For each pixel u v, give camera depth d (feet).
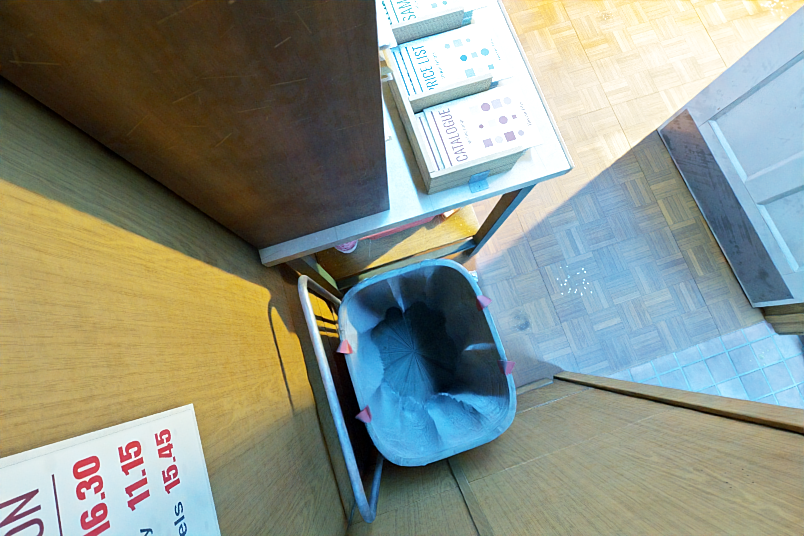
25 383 0.755
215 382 1.488
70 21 0.830
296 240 2.567
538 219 5.564
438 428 3.026
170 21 0.899
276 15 0.970
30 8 0.782
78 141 1.140
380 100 1.435
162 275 1.358
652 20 6.226
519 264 5.434
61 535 0.700
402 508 2.673
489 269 5.417
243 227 2.129
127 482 0.884
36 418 0.755
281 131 1.424
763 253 4.903
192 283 1.557
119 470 0.872
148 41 0.929
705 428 2.375
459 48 2.695
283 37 1.039
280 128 1.405
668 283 5.394
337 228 2.585
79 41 0.877
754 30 6.202
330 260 4.690
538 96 2.786
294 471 2.005
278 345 2.408
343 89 1.313
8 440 0.692
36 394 0.770
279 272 3.013
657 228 5.549
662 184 5.680
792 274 4.655
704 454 2.088
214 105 1.195
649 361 5.193
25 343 0.781
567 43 6.134
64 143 1.078
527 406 4.204
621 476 2.145
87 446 0.810
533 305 5.323
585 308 5.320
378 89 1.371
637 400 3.267
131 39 0.911
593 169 5.720
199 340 1.469
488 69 2.665
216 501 1.251
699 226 5.558
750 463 1.873
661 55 6.102
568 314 5.302
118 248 1.166
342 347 2.802
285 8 0.960
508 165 2.568
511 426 3.702
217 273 1.833
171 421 1.106
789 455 1.834
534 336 5.242
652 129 5.851
